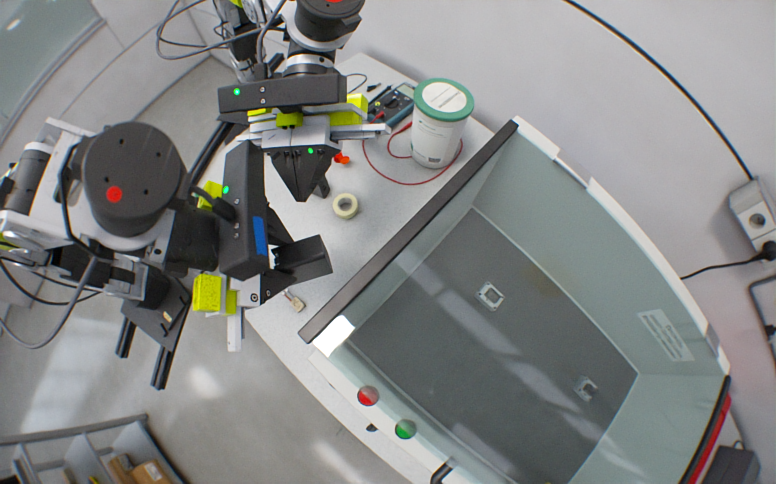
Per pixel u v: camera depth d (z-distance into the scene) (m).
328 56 0.267
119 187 0.105
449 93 0.503
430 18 0.566
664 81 0.273
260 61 0.208
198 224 0.207
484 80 0.616
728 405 0.361
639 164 0.431
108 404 1.195
